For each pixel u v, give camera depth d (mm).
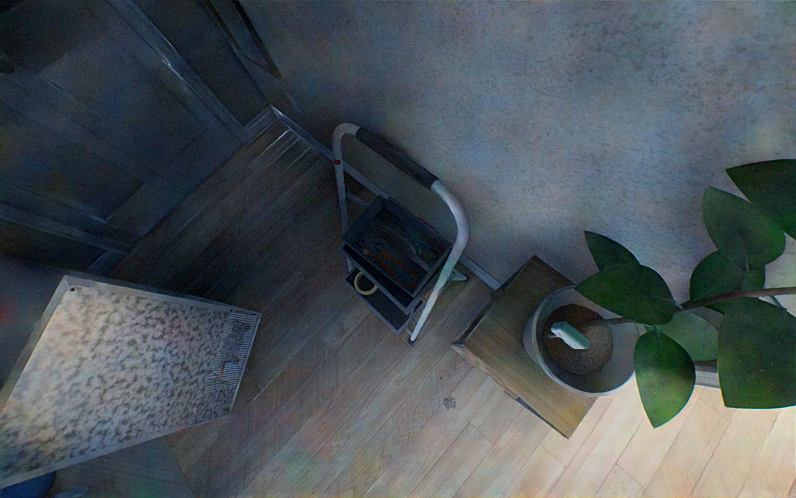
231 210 1658
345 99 911
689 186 340
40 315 572
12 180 1092
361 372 1236
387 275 825
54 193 1224
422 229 898
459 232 538
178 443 1220
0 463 524
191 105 1447
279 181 1685
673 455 969
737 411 985
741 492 900
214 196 1718
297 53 897
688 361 320
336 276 1416
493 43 393
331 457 1127
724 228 260
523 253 833
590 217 516
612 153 387
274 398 1242
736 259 250
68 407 634
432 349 1232
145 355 816
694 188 337
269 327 1366
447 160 748
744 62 226
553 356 515
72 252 1419
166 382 895
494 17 362
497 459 1049
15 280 619
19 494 1093
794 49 201
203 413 1066
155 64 1225
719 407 999
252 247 1544
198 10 1218
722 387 187
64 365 619
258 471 1140
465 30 408
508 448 1057
